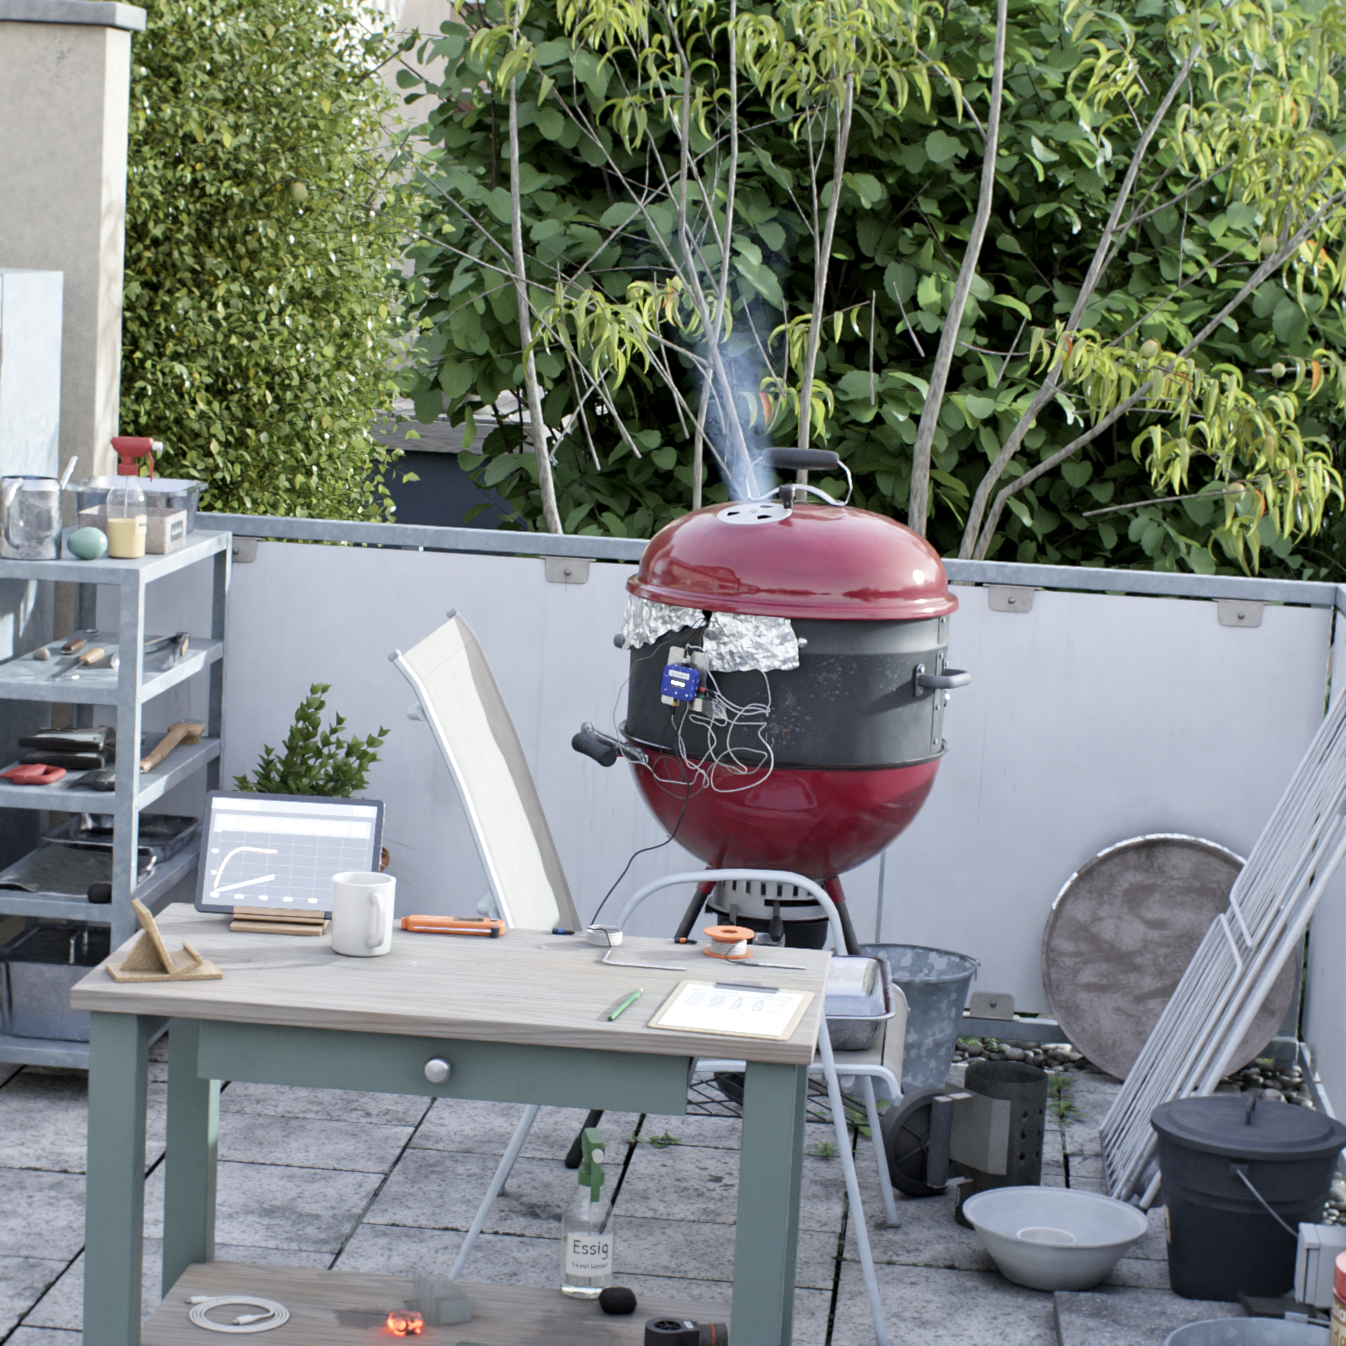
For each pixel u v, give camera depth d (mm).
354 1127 5825
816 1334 4874
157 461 7578
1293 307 11426
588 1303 4250
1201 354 11131
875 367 11624
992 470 8606
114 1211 3901
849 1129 5985
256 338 7809
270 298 7911
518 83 10816
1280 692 6439
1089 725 6484
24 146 6511
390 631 6588
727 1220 5404
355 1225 5266
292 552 6583
